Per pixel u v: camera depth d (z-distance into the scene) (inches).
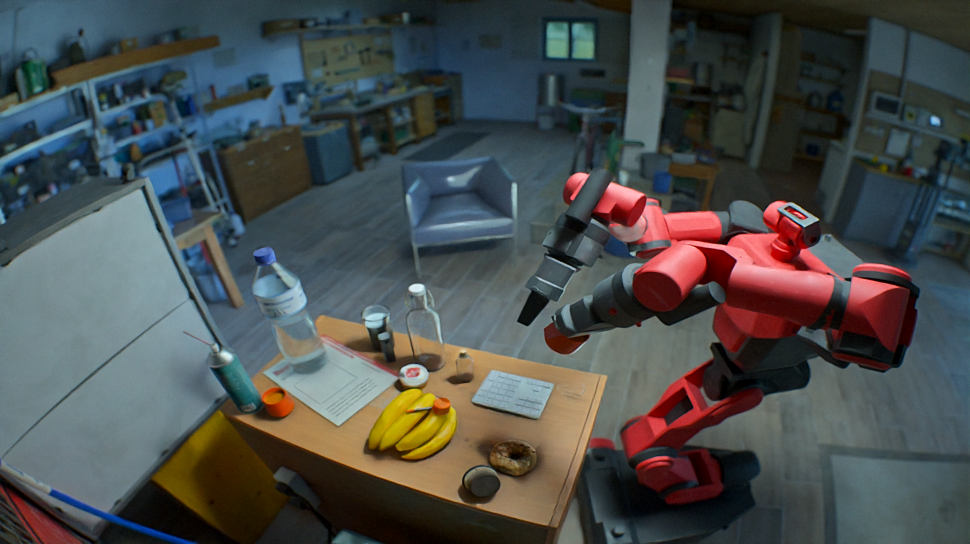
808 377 38.99
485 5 256.41
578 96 260.95
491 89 295.79
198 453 44.73
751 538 53.44
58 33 73.97
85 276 29.61
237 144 146.31
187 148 120.83
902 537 45.36
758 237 34.22
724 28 211.09
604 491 57.47
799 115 183.49
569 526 59.36
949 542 40.01
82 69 79.81
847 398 75.90
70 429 28.25
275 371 41.18
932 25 71.99
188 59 125.79
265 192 164.53
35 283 24.82
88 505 26.94
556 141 249.76
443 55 289.25
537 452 33.21
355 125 193.25
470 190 129.68
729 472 52.33
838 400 75.84
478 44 276.61
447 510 31.31
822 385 80.14
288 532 57.28
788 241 30.35
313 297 114.85
